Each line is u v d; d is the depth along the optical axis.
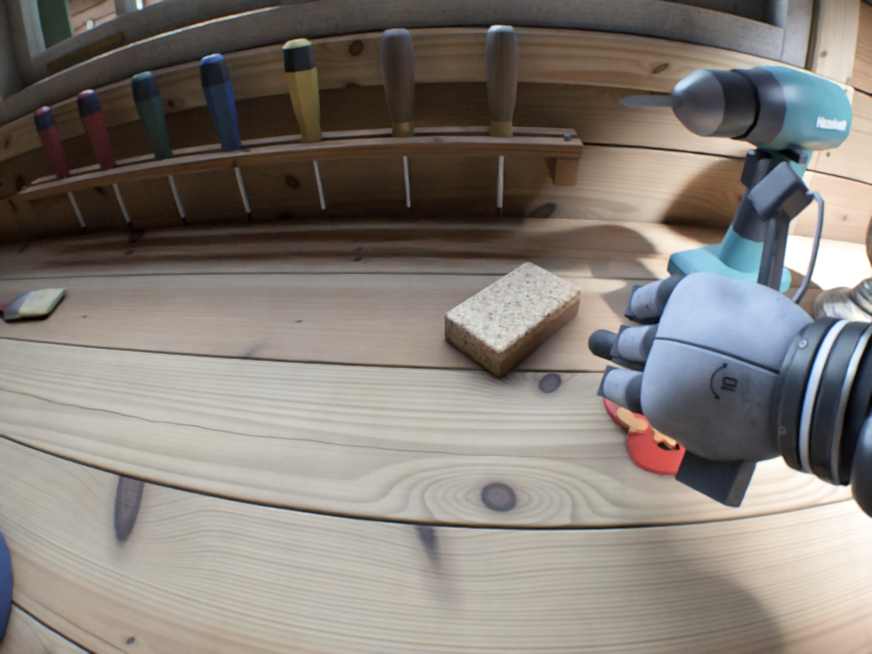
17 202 0.596
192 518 0.257
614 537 0.237
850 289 0.340
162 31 0.471
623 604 0.205
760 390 0.133
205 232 0.569
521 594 0.217
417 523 0.258
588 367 0.345
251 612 0.212
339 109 0.485
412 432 0.308
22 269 0.553
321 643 0.200
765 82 0.208
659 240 0.489
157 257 0.528
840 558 0.190
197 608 0.211
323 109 0.486
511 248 0.486
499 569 0.230
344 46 0.423
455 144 0.416
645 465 0.267
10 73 0.473
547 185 0.518
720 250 0.320
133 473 0.283
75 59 0.488
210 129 0.509
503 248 0.487
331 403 0.332
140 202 0.583
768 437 0.136
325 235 0.533
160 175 0.461
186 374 0.361
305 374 0.356
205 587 0.222
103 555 0.230
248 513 0.262
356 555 0.241
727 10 0.391
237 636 0.201
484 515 0.257
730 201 0.493
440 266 0.466
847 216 0.467
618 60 0.401
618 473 0.270
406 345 0.377
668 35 0.388
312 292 0.443
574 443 0.292
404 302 0.422
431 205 0.552
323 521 0.258
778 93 0.208
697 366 0.149
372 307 0.419
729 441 0.148
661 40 0.381
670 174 0.486
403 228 0.533
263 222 0.575
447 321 0.360
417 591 0.223
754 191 0.172
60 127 0.490
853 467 0.094
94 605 0.202
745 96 0.206
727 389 0.141
